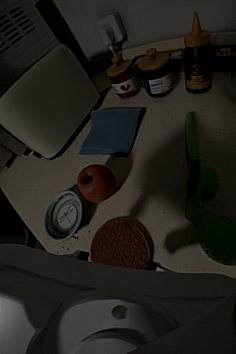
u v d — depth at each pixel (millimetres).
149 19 311
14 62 323
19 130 269
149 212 202
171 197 199
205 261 145
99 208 241
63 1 331
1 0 226
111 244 196
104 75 517
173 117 266
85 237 226
